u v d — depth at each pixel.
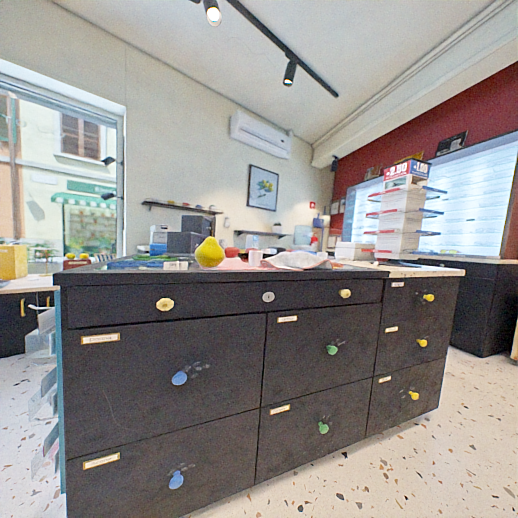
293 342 0.575
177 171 2.041
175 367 0.463
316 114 2.485
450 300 0.841
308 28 1.507
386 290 0.692
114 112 1.805
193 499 0.518
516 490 0.666
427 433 0.859
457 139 1.980
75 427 0.405
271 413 0.573
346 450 0.771
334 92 2.094
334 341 0.632
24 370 1.134
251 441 0.562
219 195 2.354
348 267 0.730
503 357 1.529
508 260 1.406
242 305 0.505
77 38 1.503
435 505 0.616
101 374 0.411
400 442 0.813
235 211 2.511
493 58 1.358
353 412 0.702
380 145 2.818
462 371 1.323
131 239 1.864
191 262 0.650
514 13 1.236
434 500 0.629
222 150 2.312
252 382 0.541
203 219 0.823
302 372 0.599
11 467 0.664
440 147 2.110
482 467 0.733
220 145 2.290
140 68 1.757
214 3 1.227
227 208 2.438
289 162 2.981
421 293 0.764
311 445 0.647
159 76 1.850
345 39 1.574
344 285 0.620
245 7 1.391
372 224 2.857
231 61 1.812
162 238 1.820
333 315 0.618
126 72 1.701
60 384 0.409
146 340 0.434
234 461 0.549
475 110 1.874
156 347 0.443
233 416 0.532
